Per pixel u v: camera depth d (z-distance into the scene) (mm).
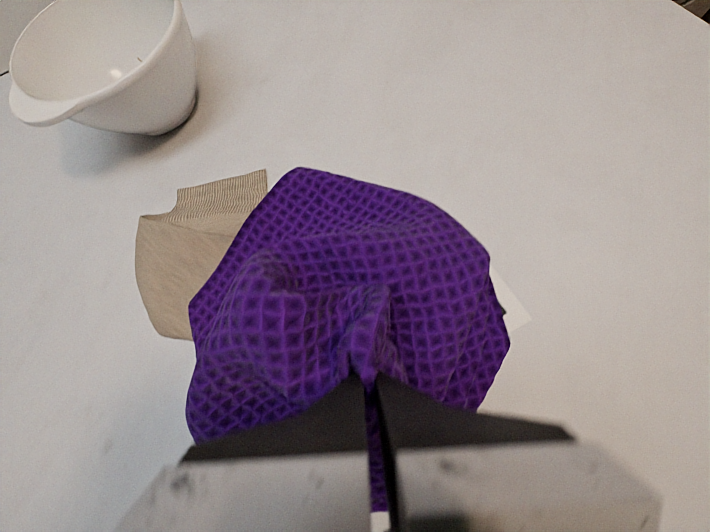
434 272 142
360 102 239
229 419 138
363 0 279
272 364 110
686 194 181
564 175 195
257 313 106
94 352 201
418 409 70
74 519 169
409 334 144
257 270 119
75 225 239
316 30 274
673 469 141
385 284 138
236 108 256
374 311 110
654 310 163
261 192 221
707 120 194
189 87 230
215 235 199
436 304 140
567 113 210
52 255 232
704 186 181
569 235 182
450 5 261
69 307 215
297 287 143
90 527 167
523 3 250
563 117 210
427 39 252
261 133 243
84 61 247
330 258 142
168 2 227
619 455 145
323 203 203
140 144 258
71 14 233
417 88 236
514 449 50
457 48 244
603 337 162
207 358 120
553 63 226
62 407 191
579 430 150
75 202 246
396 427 61
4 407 197
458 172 207
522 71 227
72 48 240
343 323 129
